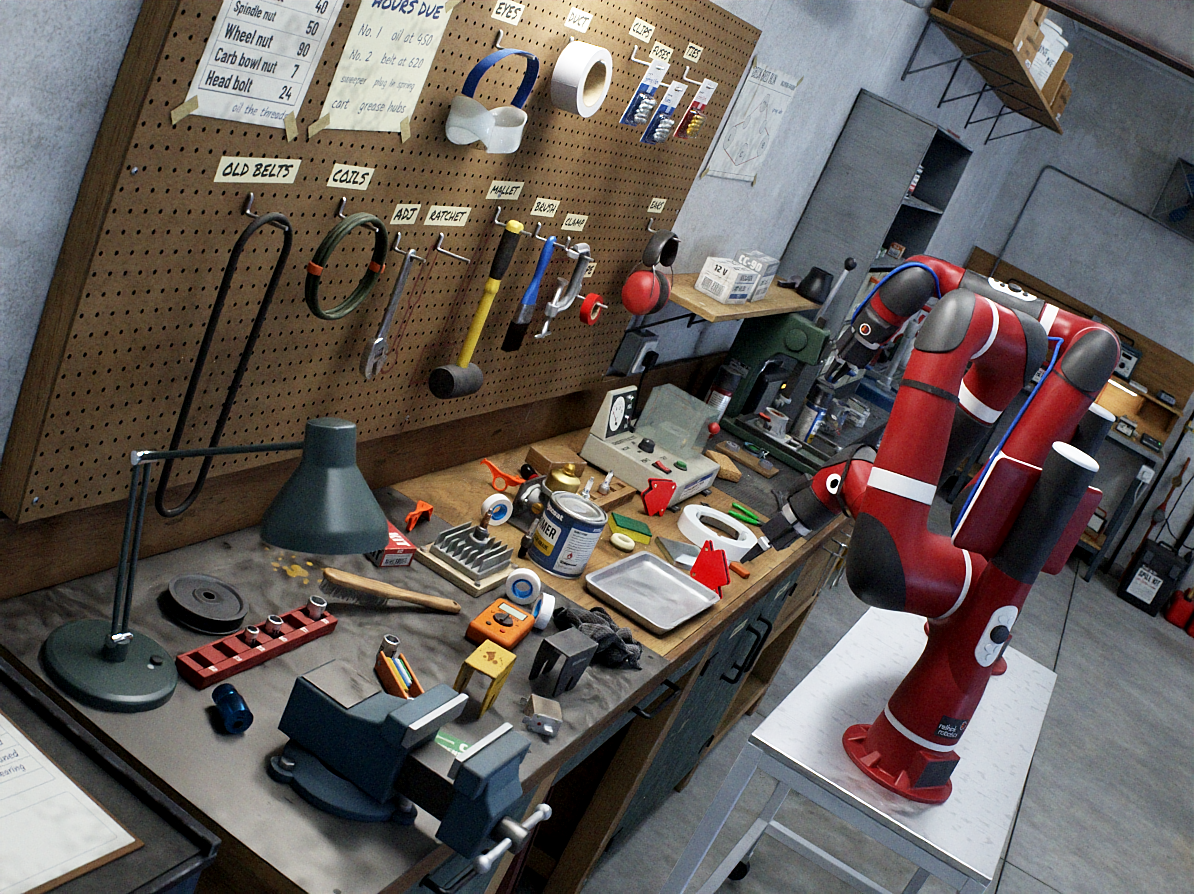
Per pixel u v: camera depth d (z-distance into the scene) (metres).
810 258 4.109
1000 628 2.021
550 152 2.225
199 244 1.527
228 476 1.895
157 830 1.233
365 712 1.494
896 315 2.621
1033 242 8.124
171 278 1.513
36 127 1.266
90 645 1.525
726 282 3.179
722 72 2.729
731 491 3.245
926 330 2.020
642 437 3.088
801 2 3.097
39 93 1.245
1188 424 7.819
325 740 1.504
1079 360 2.459
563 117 2.198
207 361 1.665
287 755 1.519
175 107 1.363
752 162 3.390
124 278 1.436
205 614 1.696
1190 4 3.537
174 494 1.791
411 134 1.814
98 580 1.700
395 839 1.484
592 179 2.436
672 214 2.912
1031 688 2.785
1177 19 3.560
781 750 2.045
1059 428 2.488
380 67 1.660
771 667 4.201
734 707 3.956
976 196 7.350
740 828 3.590
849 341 2.696
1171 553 7.702
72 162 1.340
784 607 3.486
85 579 1.687
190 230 1.498
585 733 1.905
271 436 1.903
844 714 2.266
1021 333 2.041
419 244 1.999
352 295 1.820
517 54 1.861
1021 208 8.124
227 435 1.796
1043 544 1.985
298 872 1.359
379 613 1.958
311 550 1.290
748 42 2.770
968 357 1.992
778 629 3.664
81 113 1.313
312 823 1.446
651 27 2.308
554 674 2.016
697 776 3.762
